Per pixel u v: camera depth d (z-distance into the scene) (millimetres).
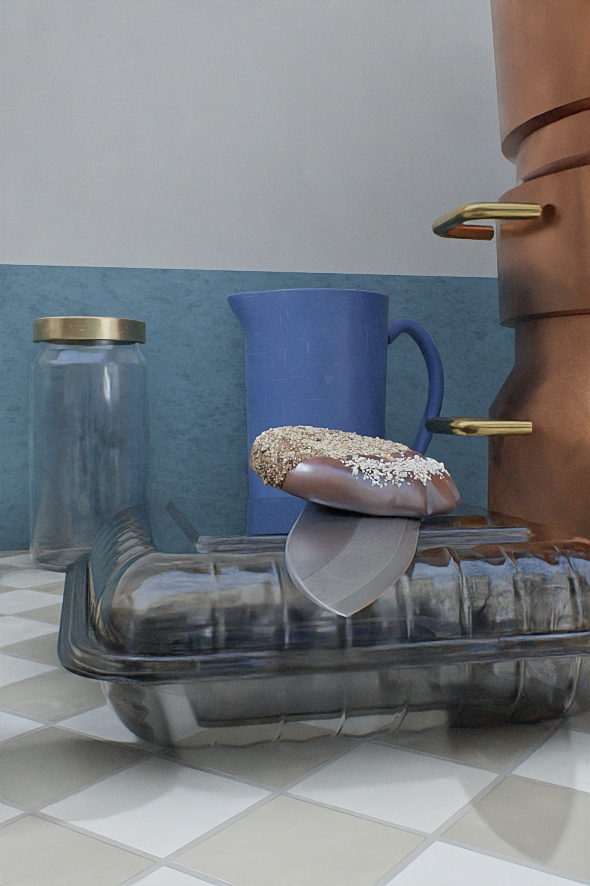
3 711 341
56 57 704
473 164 769
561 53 521
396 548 304
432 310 767
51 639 444
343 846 238
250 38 731
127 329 625
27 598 536
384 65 752
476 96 768
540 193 535
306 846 237
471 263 772
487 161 771
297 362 615
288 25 736
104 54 711
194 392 733
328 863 229
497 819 253
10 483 709
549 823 251
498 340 779
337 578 259
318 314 611
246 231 736
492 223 774
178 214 726
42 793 269
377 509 349
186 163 725
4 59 697
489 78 769
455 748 305
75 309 714
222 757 297
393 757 297
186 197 726
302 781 278
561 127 538
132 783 277
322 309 611
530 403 545
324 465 350
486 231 594
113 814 256
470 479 779
